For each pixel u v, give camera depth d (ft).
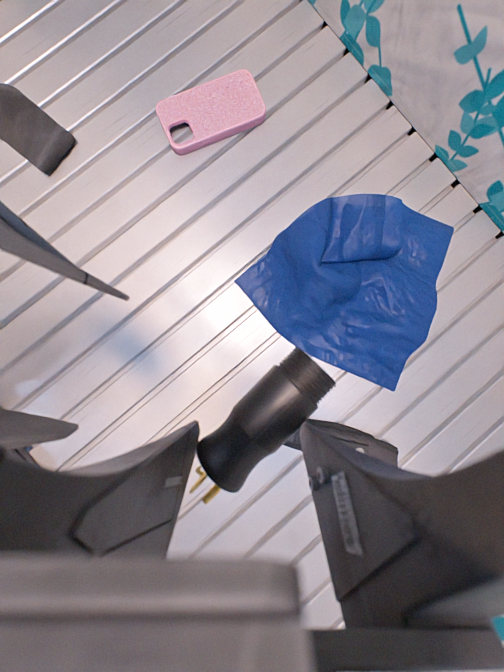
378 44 1.102
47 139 1.121
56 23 1.160
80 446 1.105
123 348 1.125
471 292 1.192
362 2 1.052
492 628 0.173
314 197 1.179
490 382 1.204
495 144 1.017
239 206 1.164
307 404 0.389
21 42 1.151
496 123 0.974
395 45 1.059
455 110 1.044
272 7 1.200
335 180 1.185
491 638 0.167
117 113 1.157
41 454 1.098
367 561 0.216
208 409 1.130
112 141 1.154
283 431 0.392
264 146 1.178
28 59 1.150
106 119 1.154
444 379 1.183
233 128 1.137
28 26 1.170
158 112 1.122
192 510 1.113
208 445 0.413
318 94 1.195
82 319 1.122
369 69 1.193
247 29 1.192
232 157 1.170
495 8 0.805
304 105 1.191
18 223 0.363
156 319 1.134
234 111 1.135
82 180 1.142
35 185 1.133
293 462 1.175
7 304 1.113
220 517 1.117
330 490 0.303
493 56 0.871
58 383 1.110
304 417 0.400
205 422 1.128
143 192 1.150
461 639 0.166
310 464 0.391
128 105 1.160
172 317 1.137
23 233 0.365
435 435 1.171
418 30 0.974
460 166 1.162
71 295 1.124
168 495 0.310
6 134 1.128
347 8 1.106
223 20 1.189
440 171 1.205
